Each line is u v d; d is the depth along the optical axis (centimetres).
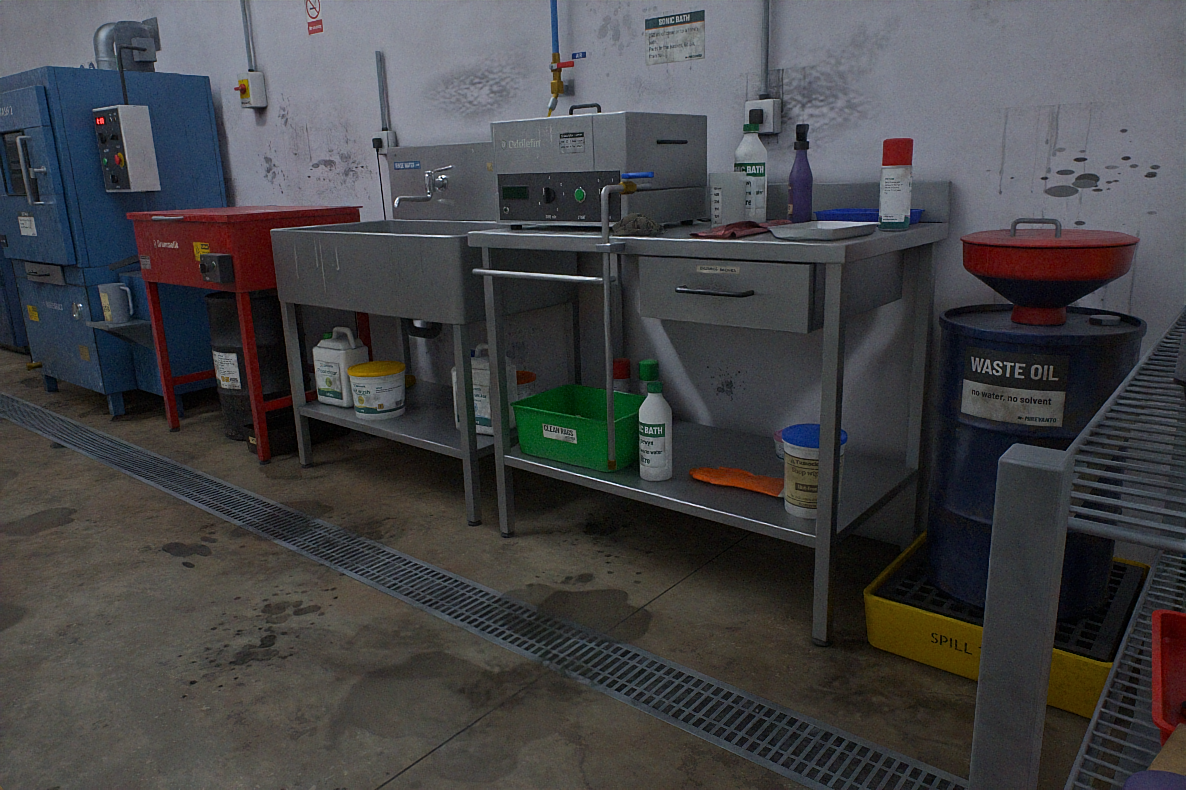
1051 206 197.4
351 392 307.1
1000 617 47.3
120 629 207.6
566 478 231.7
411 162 324.2
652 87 258.5
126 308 373.7
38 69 358.1
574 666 185.7
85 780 155.4
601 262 285.6
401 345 346.1
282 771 156.1
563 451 235.9
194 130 402.9
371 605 215.4
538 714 170.2
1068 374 160.8
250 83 382.3
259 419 319.9
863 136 221.3
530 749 159.9
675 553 239.0
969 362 171.2
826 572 186.0
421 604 214.7
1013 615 46.8
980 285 210.9
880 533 242.3
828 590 186.9
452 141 318.5
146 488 302.8
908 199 187.6
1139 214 186.9
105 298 367.7
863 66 217.5
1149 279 188.3
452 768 155.5
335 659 191.8
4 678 188.5
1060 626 173.0
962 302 214.5
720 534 250.3
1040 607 45.8
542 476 302.3
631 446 233.0
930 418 226.0
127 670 190.1
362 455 331.2
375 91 340.2
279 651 195.8
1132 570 194.3
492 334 237.6
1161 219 184.5
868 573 223.9
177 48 429.8
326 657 192.7
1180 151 179.9
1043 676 47.4
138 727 170.0
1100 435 63.6
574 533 254.2
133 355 393.4
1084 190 192.5
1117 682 99.1
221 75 409.3
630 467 232.6
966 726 162.5
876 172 221.2
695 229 213.6
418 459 324.5
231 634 203.7
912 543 210.9
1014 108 197.9
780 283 176.2
